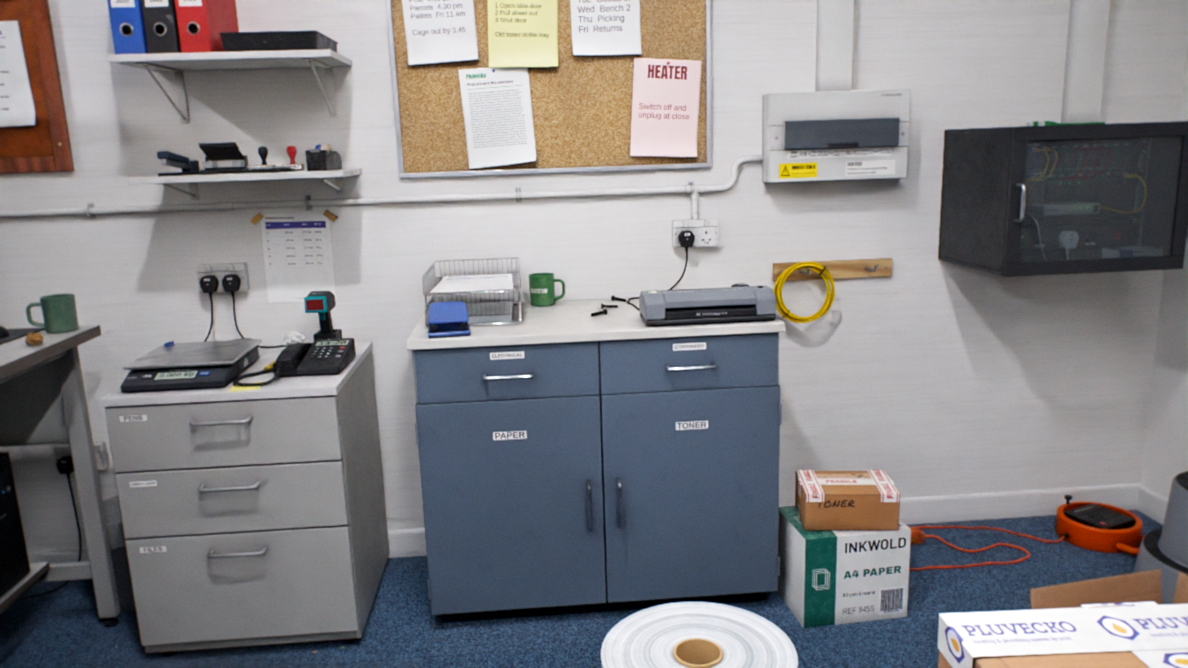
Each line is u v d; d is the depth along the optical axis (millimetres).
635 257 2820
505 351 2323
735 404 2402
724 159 2777
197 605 2338
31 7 2510
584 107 2698
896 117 2694
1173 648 514
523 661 2334
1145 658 506
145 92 2601
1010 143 2433
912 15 2729
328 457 2281
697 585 2508
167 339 2758
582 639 2429
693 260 2838
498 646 2409
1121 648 516
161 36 2300
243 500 2287
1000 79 2793
